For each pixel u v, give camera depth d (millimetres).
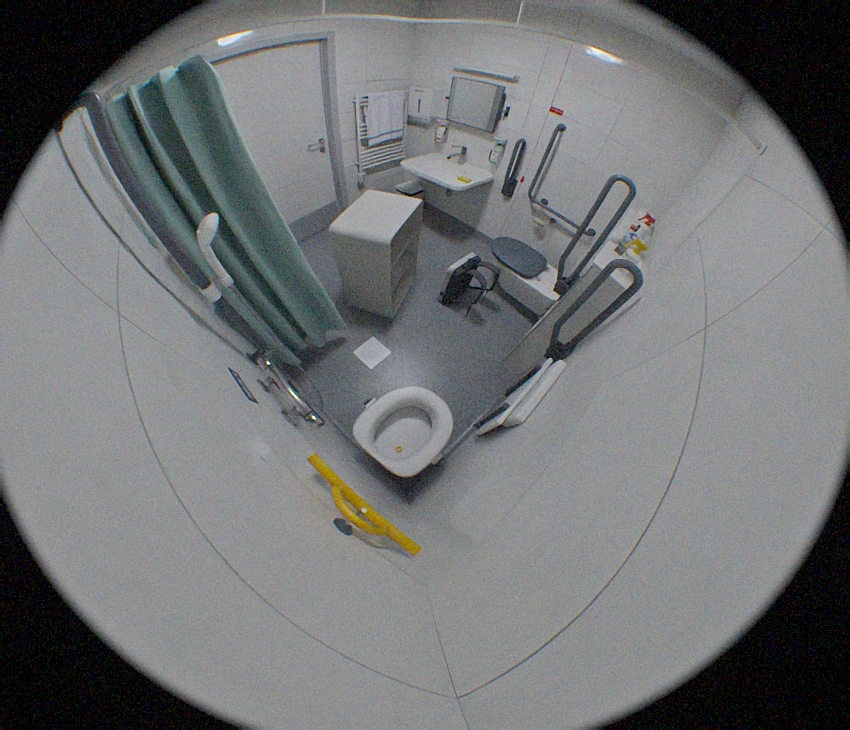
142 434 141
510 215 2060
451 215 2549
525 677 65
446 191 2103
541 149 1357
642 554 122
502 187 1876
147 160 275
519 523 345
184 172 438
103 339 143
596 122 905
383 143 1918
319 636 101
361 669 79
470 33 676
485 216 2263
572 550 202
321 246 2360
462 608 224
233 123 381
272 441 458
